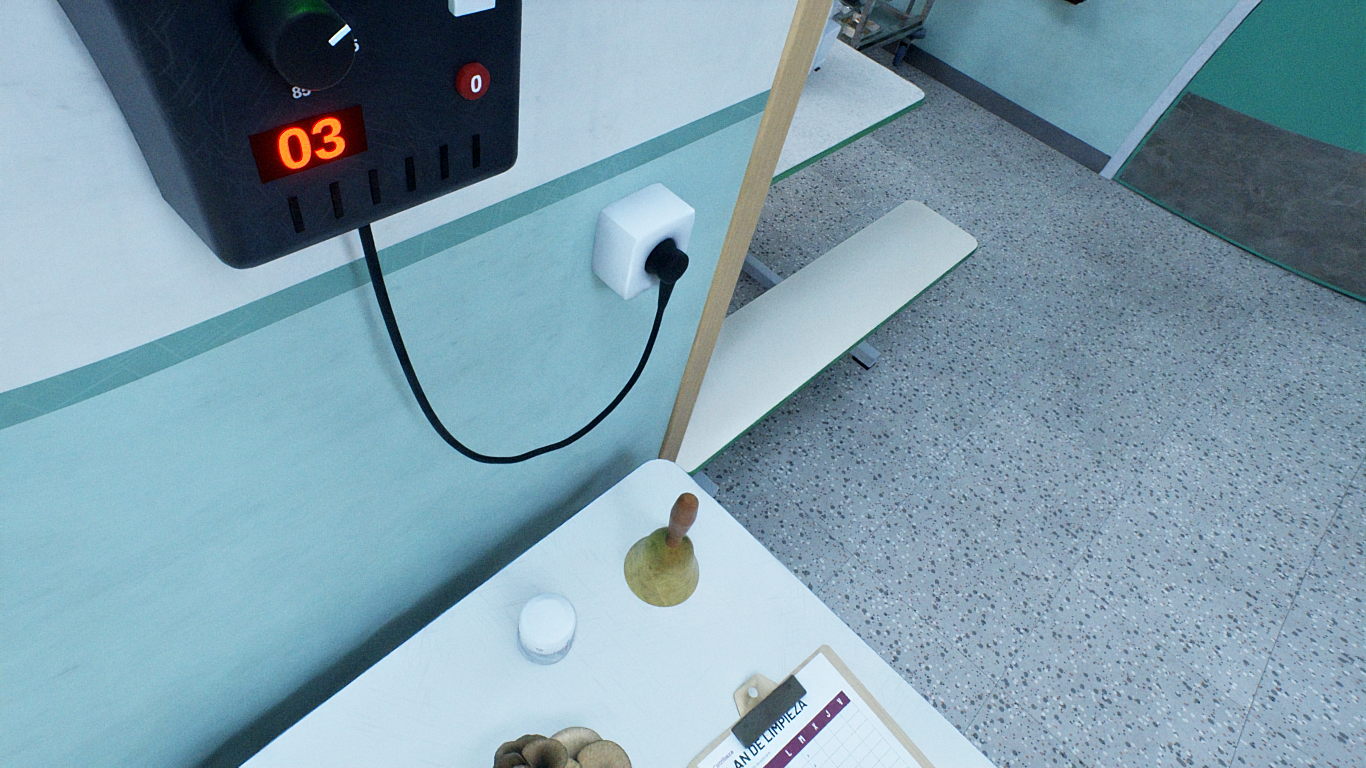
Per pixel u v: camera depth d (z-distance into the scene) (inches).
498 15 14.54
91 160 14.14
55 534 19.01
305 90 12.73
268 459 22.43
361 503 27.50
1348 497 89.26
